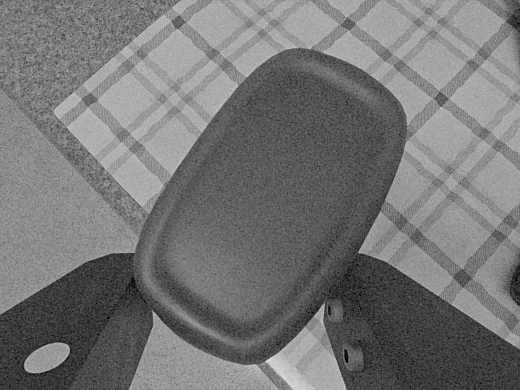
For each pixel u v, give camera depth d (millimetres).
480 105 255
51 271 1143
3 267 1149
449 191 241
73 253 1155
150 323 97
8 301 1125
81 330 63
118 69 266
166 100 260
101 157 251
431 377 55
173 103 259
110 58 269
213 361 1076
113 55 270
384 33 269
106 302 71
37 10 280
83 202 1192
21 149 1237
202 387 1061
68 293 74
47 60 270
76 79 266
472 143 248
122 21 276
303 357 220
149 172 248
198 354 1081
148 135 254
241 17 274
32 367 54
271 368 220
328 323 97
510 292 216
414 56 264
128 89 262
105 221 1176
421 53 264
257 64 265
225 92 260
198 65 266
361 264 91
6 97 1282
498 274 229
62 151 256
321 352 221
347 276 84
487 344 63
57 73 267
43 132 260
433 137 250
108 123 257
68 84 265
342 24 271
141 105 259
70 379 52
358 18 272
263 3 276
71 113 259
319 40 268
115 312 70
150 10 278
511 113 253
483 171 244
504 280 228
